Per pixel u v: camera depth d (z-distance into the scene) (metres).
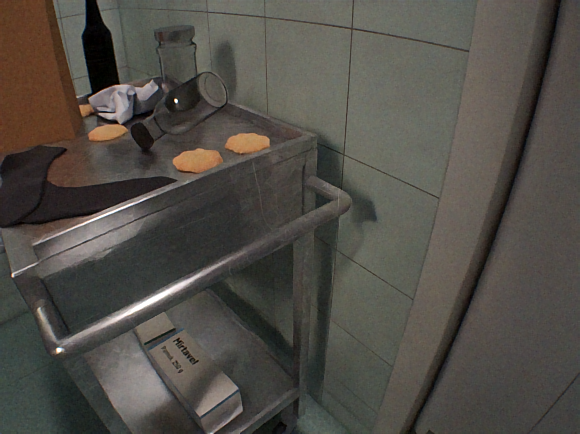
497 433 0.644
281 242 0.436
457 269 0.533
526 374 0.554
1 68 0.487
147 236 0.410
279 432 0.950
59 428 0.976
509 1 0.345
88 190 0.434
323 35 0.561
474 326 0.608
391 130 0.538
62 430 0.972
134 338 0.978
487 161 0.439
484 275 0.563
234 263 0.400
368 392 0.851
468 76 0.416
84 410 1.034
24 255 0.339
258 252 0.418
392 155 0.554
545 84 0.397
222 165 0.446
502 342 0.573
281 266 0.932
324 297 0.839
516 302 0.529
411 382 0.709
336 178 0.666
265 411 0.798
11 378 1.097
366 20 0.494
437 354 0.652
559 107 0.391
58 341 0.304
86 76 1.165
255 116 0.596
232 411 0.784
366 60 0.522
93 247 0.367
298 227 0.451
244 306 1.219
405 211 0.575
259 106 0.755
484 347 0.605
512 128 0.405
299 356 0.778
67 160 0.513
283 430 0.953
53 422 0.989
